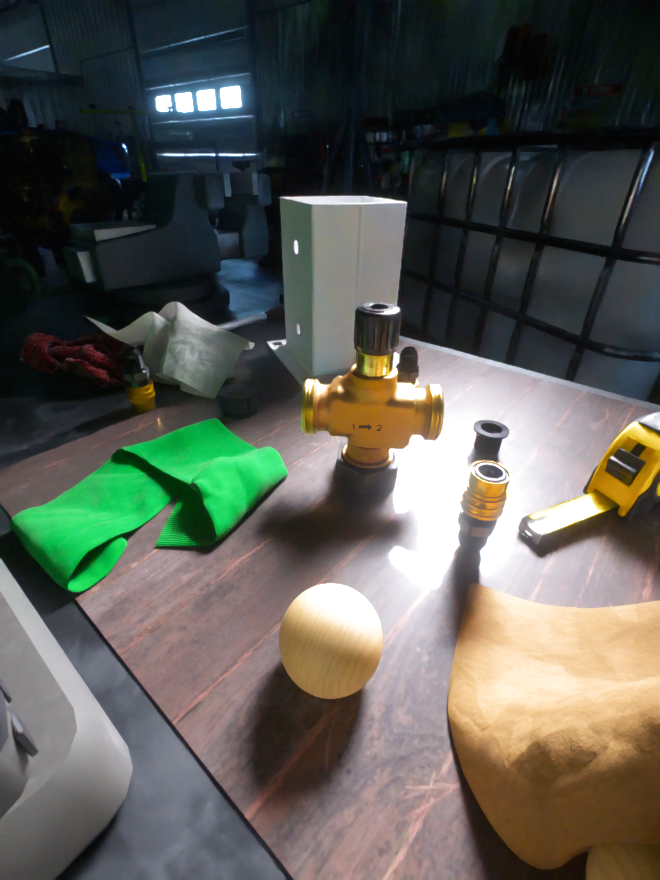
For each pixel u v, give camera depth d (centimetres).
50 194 453.1
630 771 12.3
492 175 132.0
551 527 28.7
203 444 37.3
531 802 14.4
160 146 664.5
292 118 758.0
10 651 17.2
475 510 25.1
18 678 16.3
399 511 31.2
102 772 15.0
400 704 20.0
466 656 21.8
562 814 13.6
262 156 834.3
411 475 34.8
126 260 62.7
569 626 22.6
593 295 103.0
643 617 21.0
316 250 43.0
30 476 34.1
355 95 291.4
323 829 16.2
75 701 15.8
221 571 26.4
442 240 154.3
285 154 773.8
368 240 44.5
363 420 30.3
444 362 54.8
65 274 94.7
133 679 21.0
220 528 28.0
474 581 26.0
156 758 18.2
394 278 47.9
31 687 16.0
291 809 16.7
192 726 19.2
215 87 833.3
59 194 461.2
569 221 107.6
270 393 46.9
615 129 90.0
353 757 18.2
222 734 18.9
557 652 21.4
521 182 121.9
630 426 29.9
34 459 36.0
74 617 23.8
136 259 63.8
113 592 25.0
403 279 183.0
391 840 16.0
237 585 25.6
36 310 71.9
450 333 158.5
